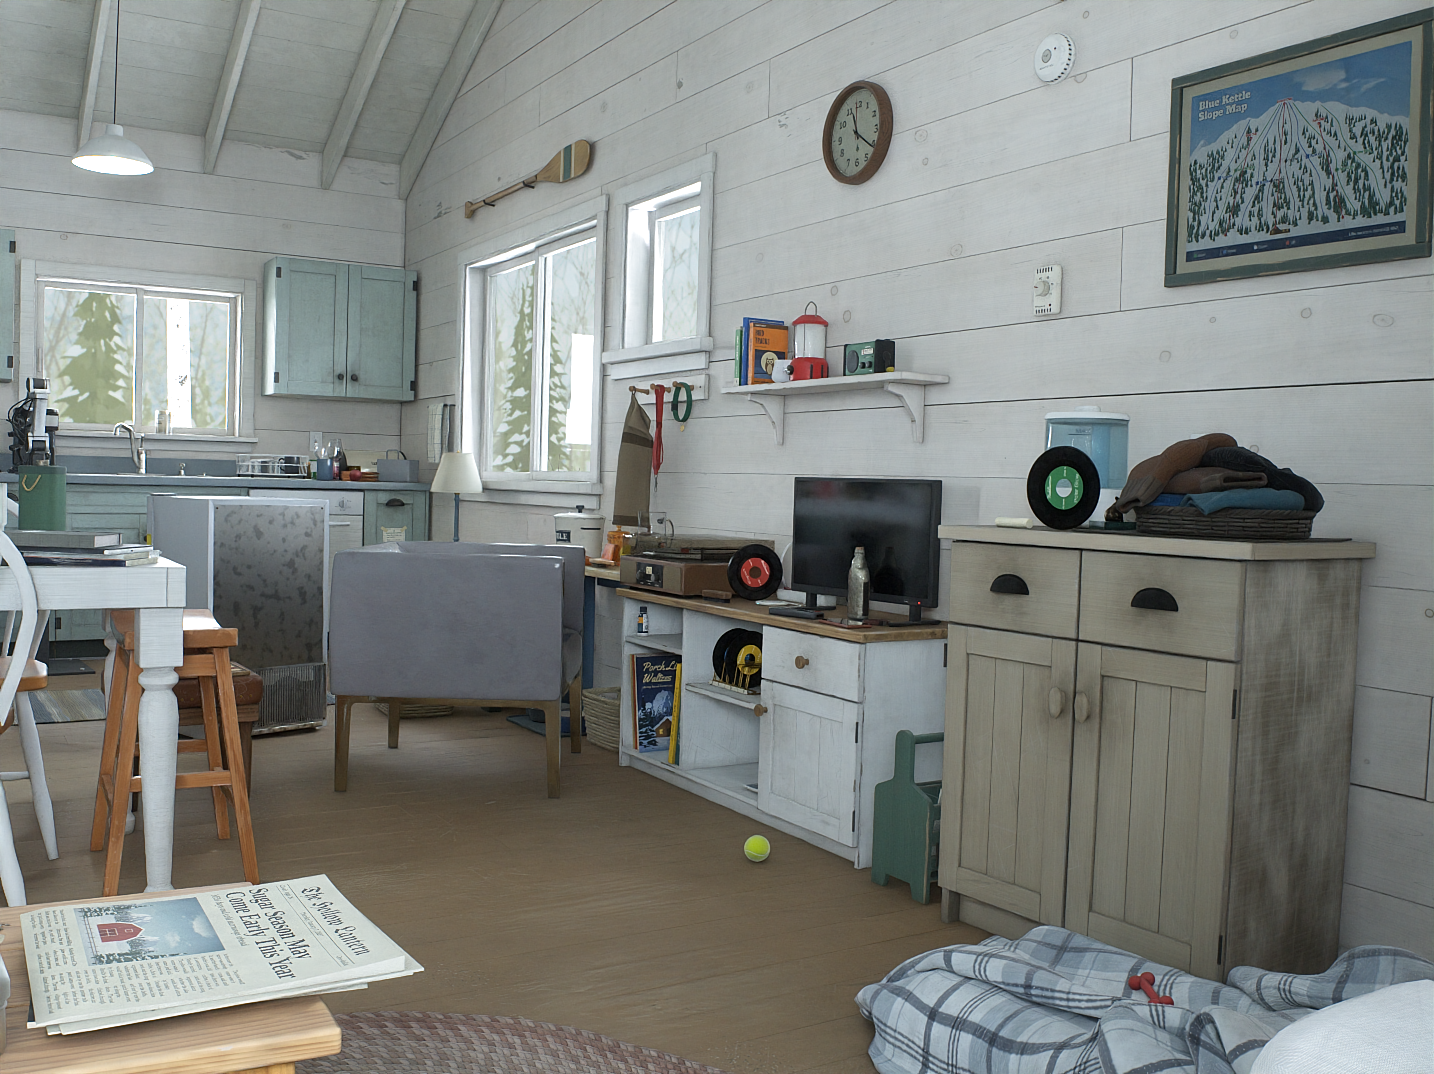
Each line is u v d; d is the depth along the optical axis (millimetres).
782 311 4232
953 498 3526
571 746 4523
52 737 4475
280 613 4619
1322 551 2343
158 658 2701
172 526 4551
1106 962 2190
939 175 3572
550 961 2551
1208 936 2286
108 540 2664
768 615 3547
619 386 5226
